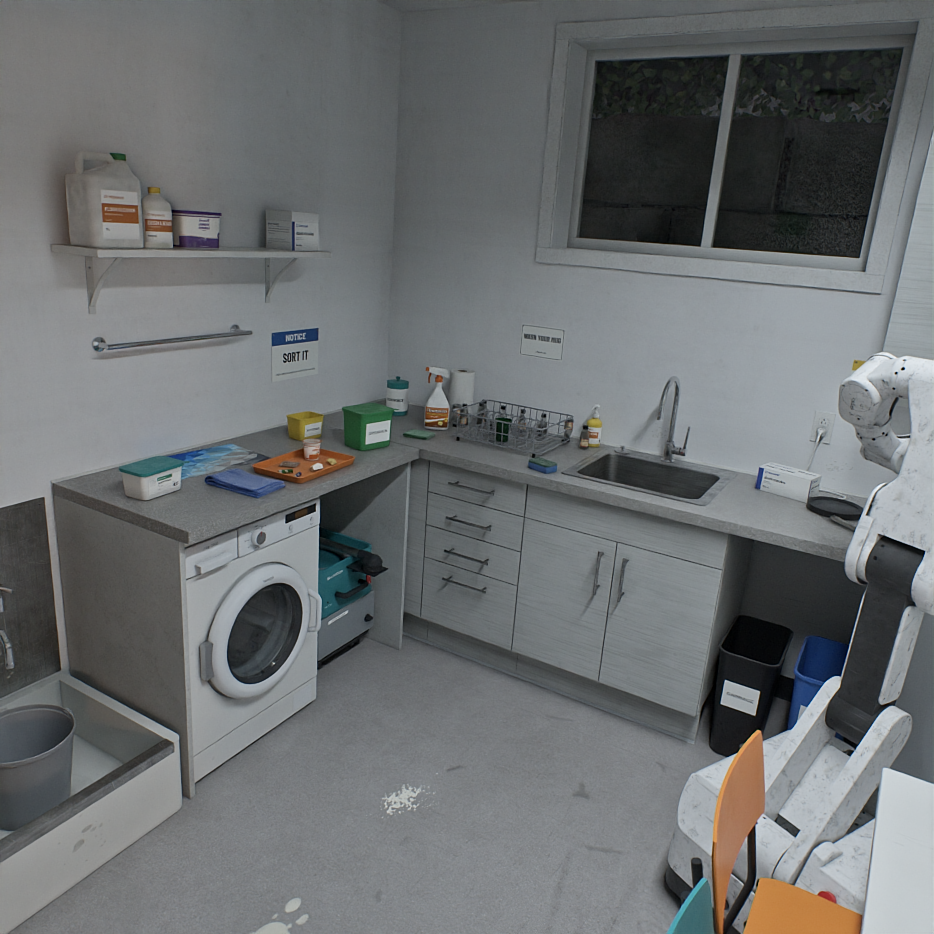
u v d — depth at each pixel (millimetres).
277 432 3165
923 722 2342
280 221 2877
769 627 2925
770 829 1945
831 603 3012
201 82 2605
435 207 3520
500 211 3361
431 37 3348
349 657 3274
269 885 2139
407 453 3010
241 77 2740
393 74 3433
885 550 1896
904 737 1973
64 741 2187
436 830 2374
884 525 1903
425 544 3227
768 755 2226
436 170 3476
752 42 2870
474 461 2965
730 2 2737
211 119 2669
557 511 2873
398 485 3154
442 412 3348
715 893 1318
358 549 3094
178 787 2355
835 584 2989
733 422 3051
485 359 3560
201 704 2424
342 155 3262
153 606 2302
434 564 3226
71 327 2391
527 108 3199
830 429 2871
